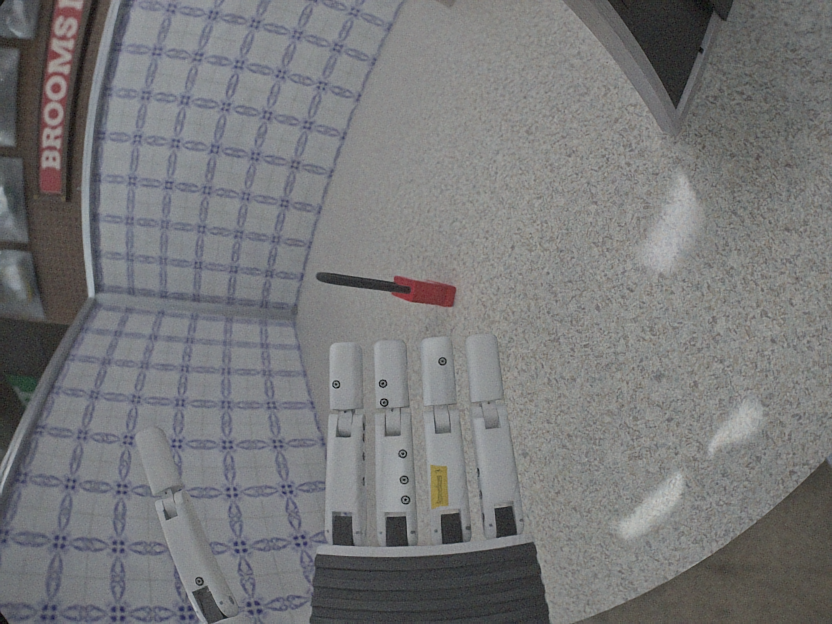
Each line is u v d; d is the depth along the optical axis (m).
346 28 0.528
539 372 0.219
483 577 0.073
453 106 0.335
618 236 0.174
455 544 0.086
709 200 0.123
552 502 0.191
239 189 0.650
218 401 0.563
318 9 0.474
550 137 0.220
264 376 0.682
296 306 0.907
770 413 0.088
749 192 0.102
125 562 0.226
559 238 0.213
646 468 0.141
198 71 0.446
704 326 0.126
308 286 0.811
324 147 0.687
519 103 0.248
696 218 0.131
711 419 0.115
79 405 0.359
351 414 0.126
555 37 0.208
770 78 0.076
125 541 0.250
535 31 0.227
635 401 0.156
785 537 0.308
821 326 0.070
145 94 0.411
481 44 0.296
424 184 0.373
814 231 0.072
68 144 0.426
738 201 0.108
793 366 0.081
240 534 0.367
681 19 0.086
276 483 0.478
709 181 0.122
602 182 0.184
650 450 0.142
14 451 0.204
